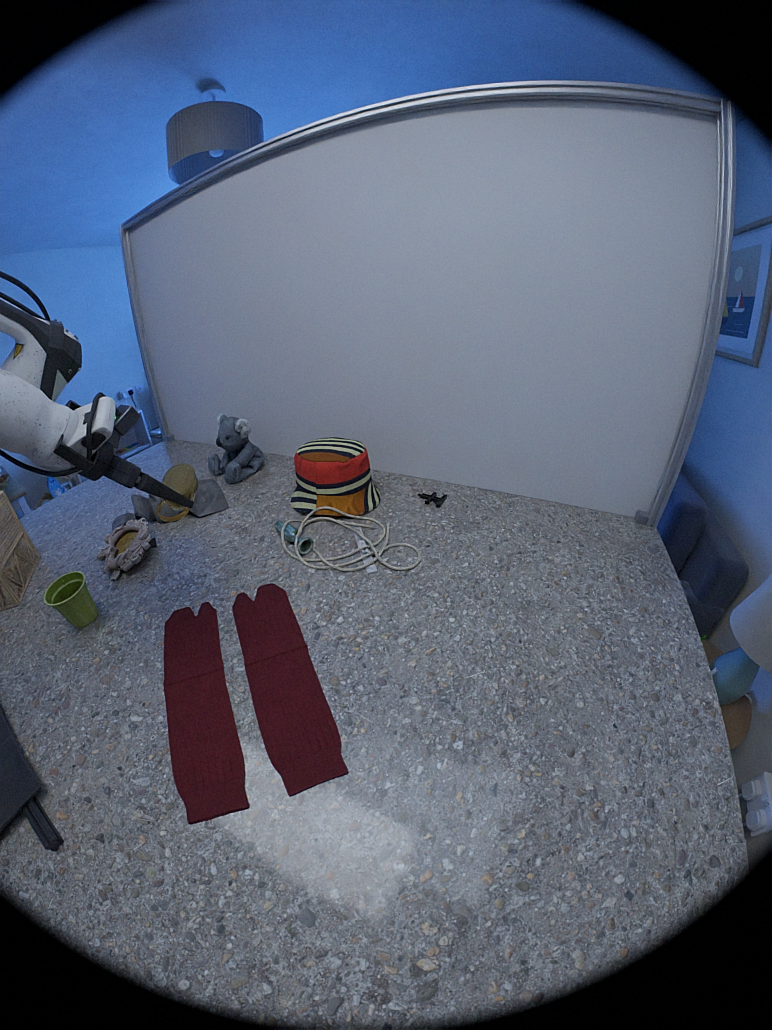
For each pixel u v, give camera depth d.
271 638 0.497
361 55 0.606
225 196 0.742
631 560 0.591
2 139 0.470
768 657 0.382
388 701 0.406
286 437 1.104
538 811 0.257
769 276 0.544
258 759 0.335
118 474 0.392
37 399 0.283
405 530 0.743
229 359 1.044
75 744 0.310
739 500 0.792
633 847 0.190
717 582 0.701
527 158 0.451
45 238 1.452
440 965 0.135
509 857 0.220
